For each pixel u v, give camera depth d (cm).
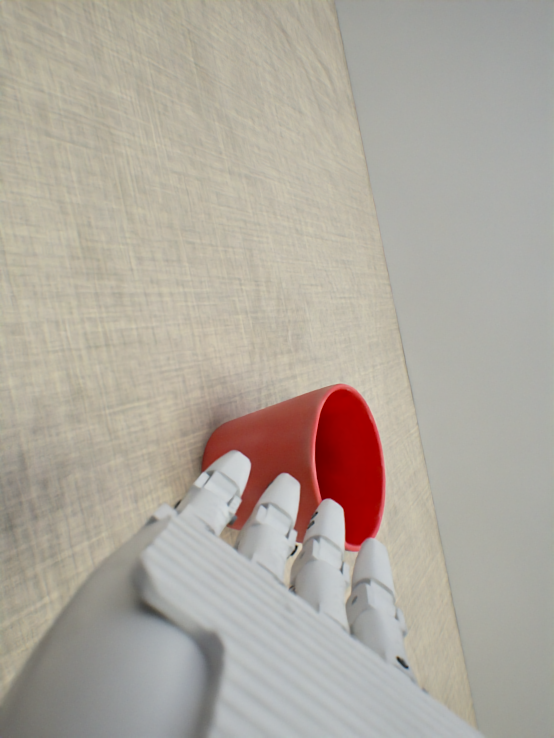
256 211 47.2
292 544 15.1
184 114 40.3
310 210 57.2
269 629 6.9
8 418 24.6
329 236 60.5
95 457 28.4
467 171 69.7
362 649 8.6
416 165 72.8
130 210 33.7
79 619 6.2
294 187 54.7
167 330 34.8
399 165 73.9
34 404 25.9
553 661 72.3
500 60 66.2
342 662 7.7
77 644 5.6
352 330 61.9
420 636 64.9
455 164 70.3
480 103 67.9
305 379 50.1
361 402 36.7
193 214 39.3
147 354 32.9
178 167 38.6
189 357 36.3
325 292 57.1
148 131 36.4
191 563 7.1
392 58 72.5
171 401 34.1
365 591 15.7
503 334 70.1
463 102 68.9
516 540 72.7
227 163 44.4
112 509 28.8
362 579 16.7
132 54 36.2
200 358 37.3
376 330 68.8
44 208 28.2
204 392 37.1
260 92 51.6
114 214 32.4
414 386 76.9
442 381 74.8
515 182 67.1
